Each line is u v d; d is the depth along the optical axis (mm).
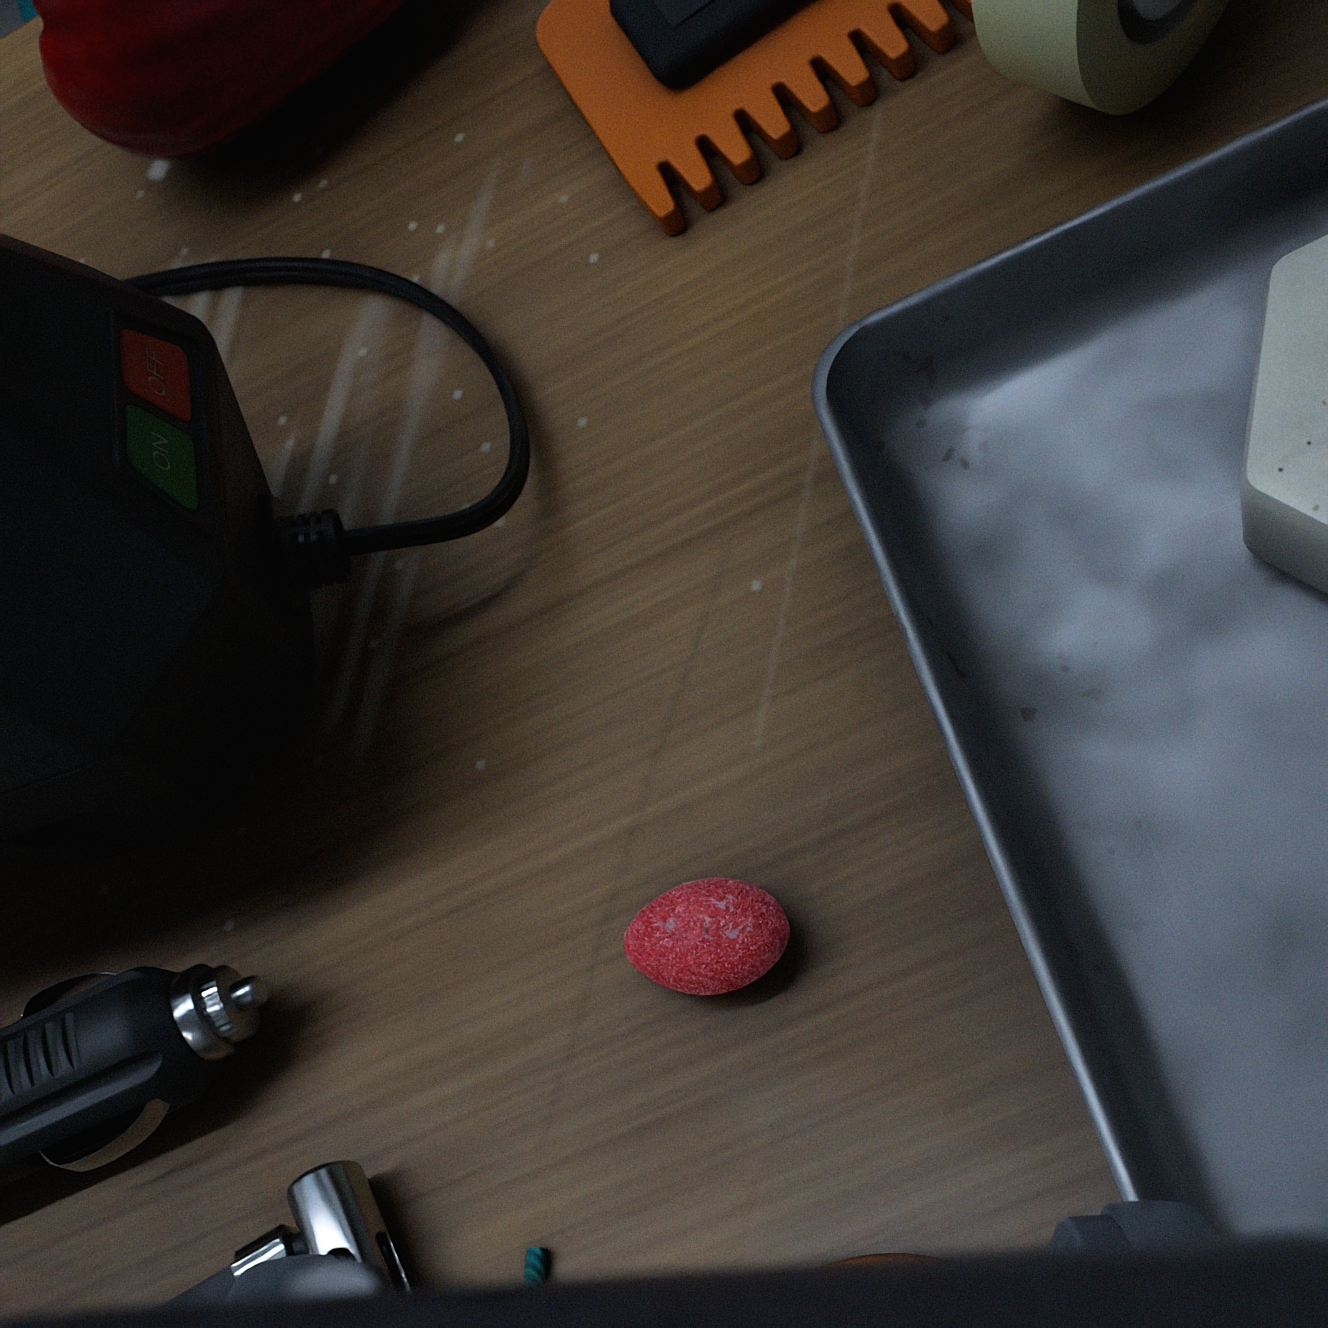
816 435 291
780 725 277
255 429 335
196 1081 279
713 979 256
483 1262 267
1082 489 267
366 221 341
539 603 300
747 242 308
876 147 304
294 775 307
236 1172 286
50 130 382
